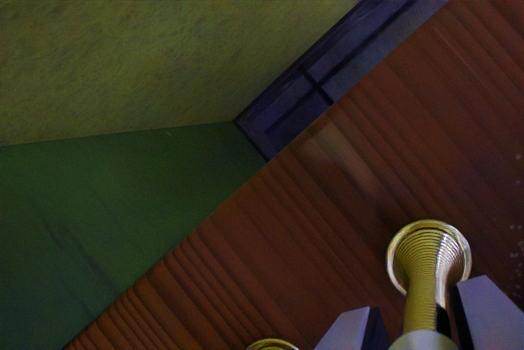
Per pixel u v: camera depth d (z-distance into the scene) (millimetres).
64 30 351
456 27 149
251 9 561
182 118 715
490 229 154
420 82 154
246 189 173
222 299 179
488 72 148
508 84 147
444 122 154
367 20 925
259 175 172
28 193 407
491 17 146
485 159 152
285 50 788
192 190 633
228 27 559
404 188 159
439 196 157
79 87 436
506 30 146
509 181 150
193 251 180
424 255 142
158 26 447
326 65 954
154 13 422
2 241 353
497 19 146
